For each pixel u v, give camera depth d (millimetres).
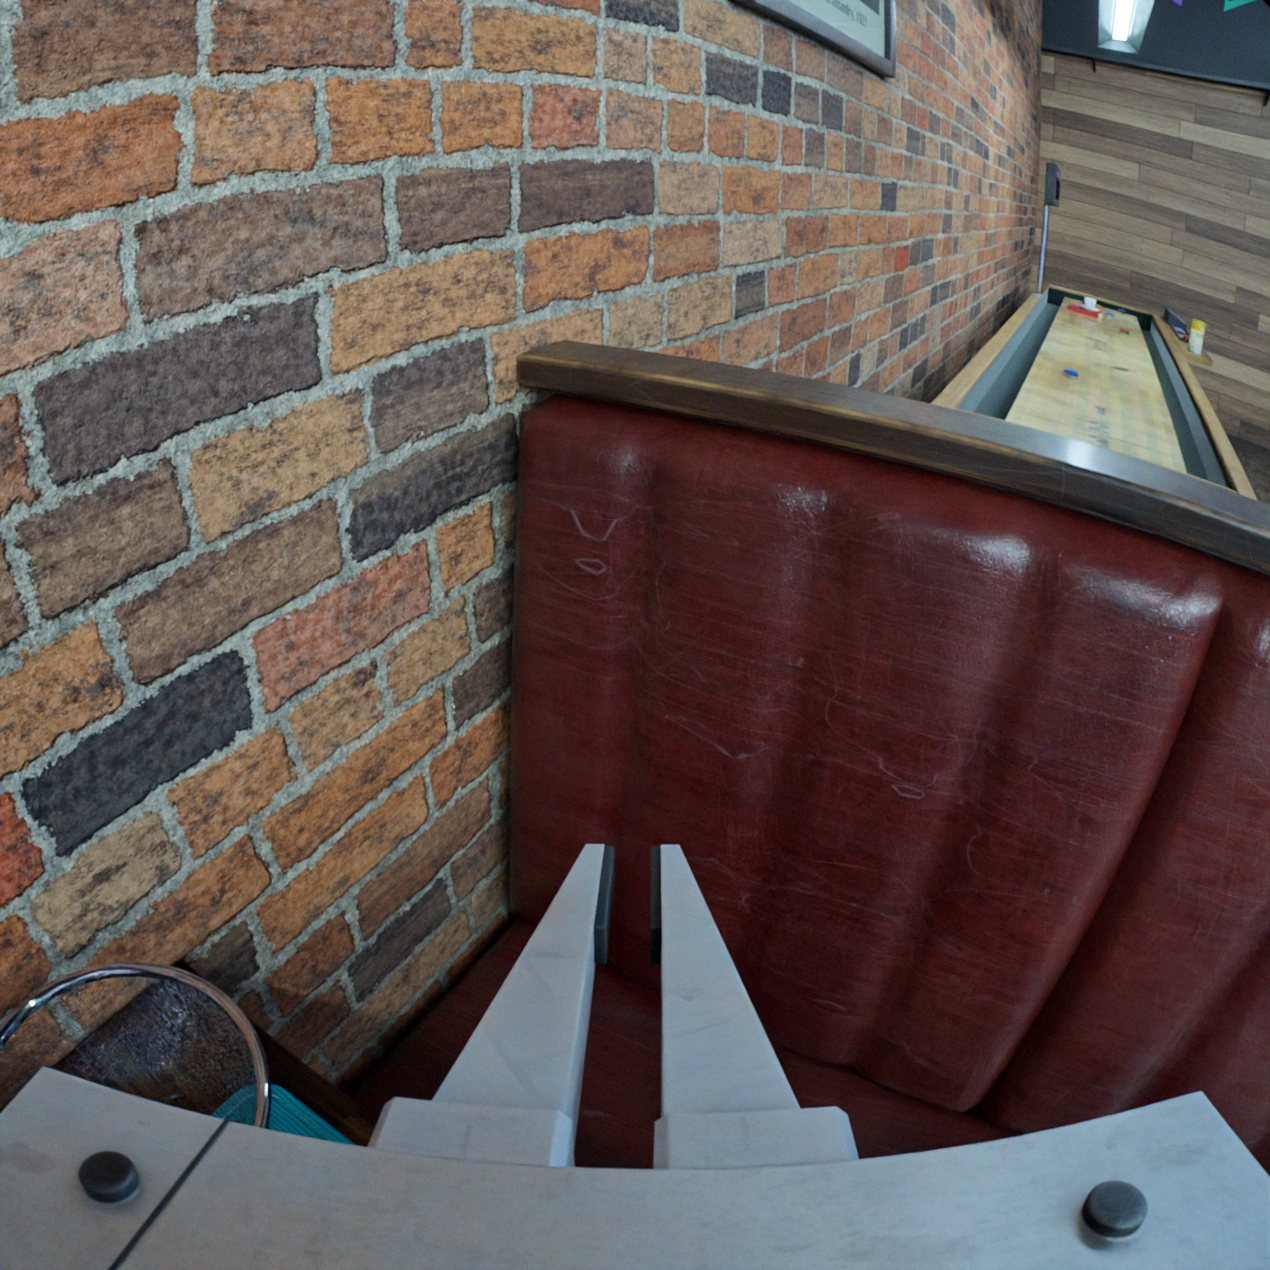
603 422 693
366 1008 810
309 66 433
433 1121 82
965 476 587
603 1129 752
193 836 559
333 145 480
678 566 673
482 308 669
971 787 611
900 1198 59
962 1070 688
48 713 431
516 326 715
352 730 687
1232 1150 54
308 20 413
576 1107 101
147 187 379
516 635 797
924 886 661
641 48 721
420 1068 803
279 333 505
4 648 394
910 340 2080
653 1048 835
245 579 546
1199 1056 547
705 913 137
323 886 704
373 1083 783
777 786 706
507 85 593
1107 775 536
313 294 518
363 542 637
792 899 727
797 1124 81
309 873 684
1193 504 474
